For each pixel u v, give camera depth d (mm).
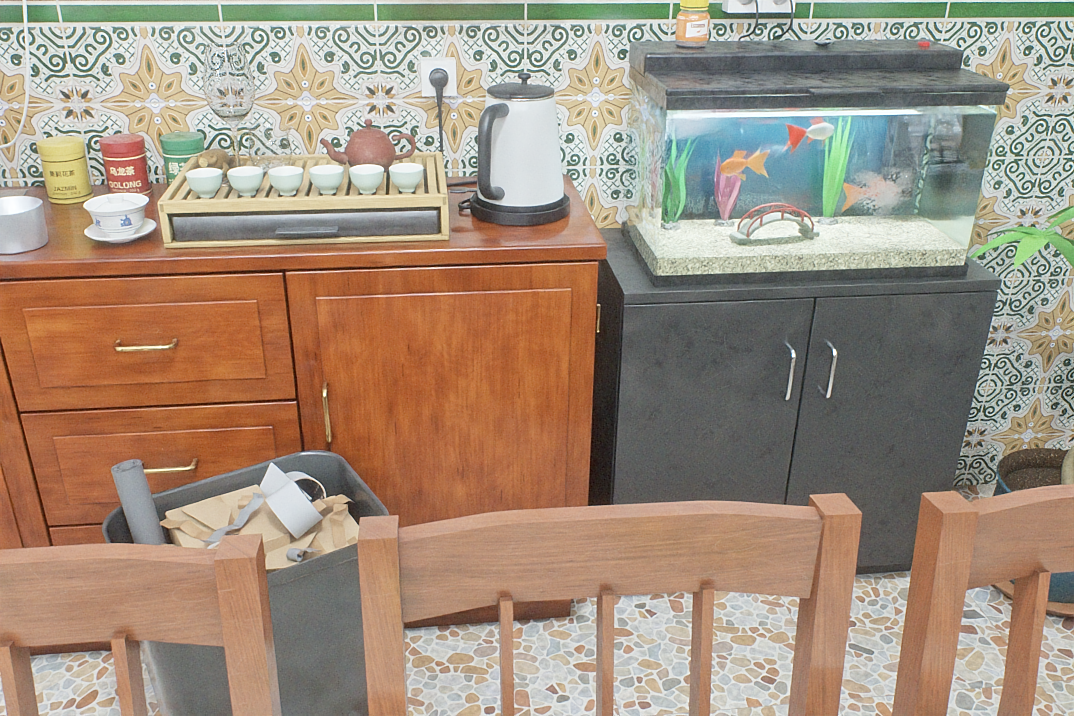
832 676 831
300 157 1807
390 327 1641
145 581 741
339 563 1443
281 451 1725
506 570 797
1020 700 877
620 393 1835
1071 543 842
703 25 1782
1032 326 2303
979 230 2176
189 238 1583
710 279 1778
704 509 798
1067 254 1868
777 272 1787
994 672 1905
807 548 799
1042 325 2305
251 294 1591
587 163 2003
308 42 1837
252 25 1813
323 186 1601
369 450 1741
